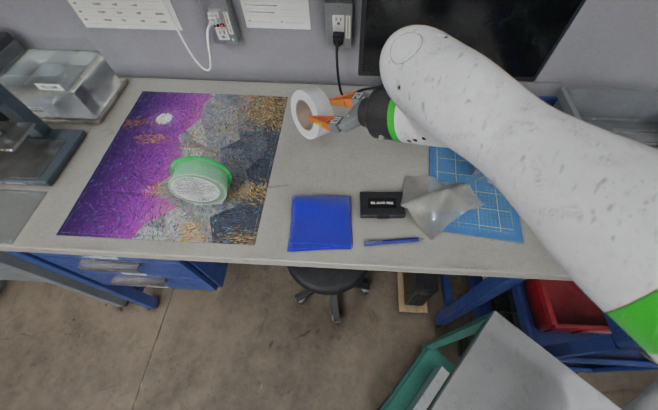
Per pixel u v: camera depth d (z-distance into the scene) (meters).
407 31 0.373
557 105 0.887
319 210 0.729
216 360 1.374
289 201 0.764
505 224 0.727
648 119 0.935
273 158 0.836
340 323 1.458
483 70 0.311
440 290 1.543
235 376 1.341
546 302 0.878
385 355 1.386
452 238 0.711
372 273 1.589
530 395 0.649
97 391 1.310
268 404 1.287
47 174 0.779
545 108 0.278
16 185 0.787
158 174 0.806
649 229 0.198
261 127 0.898
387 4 0.688
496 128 0.288
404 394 1.180
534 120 0.271
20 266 0.994
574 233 0.232
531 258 0.685
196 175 0.643
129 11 0.862
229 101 0.957
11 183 0.777
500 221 0.731
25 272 1.022
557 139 0.253
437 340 1.135
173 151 0.848
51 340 1.416
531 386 0.657
